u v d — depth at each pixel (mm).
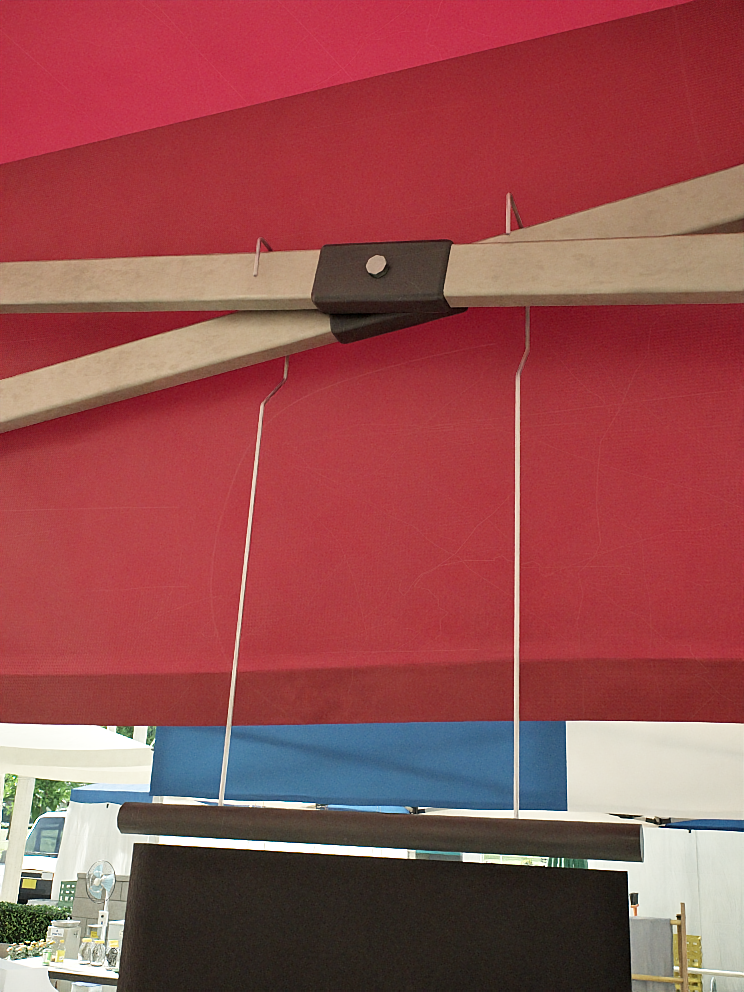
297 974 330
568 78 452
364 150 481
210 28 488
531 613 376
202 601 428
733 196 377
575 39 457
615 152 431
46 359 508
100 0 486
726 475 368
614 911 303
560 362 408
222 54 498
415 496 411
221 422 456
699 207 380
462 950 315
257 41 489
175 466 456
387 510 413
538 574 380
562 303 381
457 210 451
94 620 442
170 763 3606
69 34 503
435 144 467
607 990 297
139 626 434
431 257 397
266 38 487
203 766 3559
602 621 365
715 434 375
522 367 387
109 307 461
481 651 376
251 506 401
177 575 436
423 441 418
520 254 384
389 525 411
